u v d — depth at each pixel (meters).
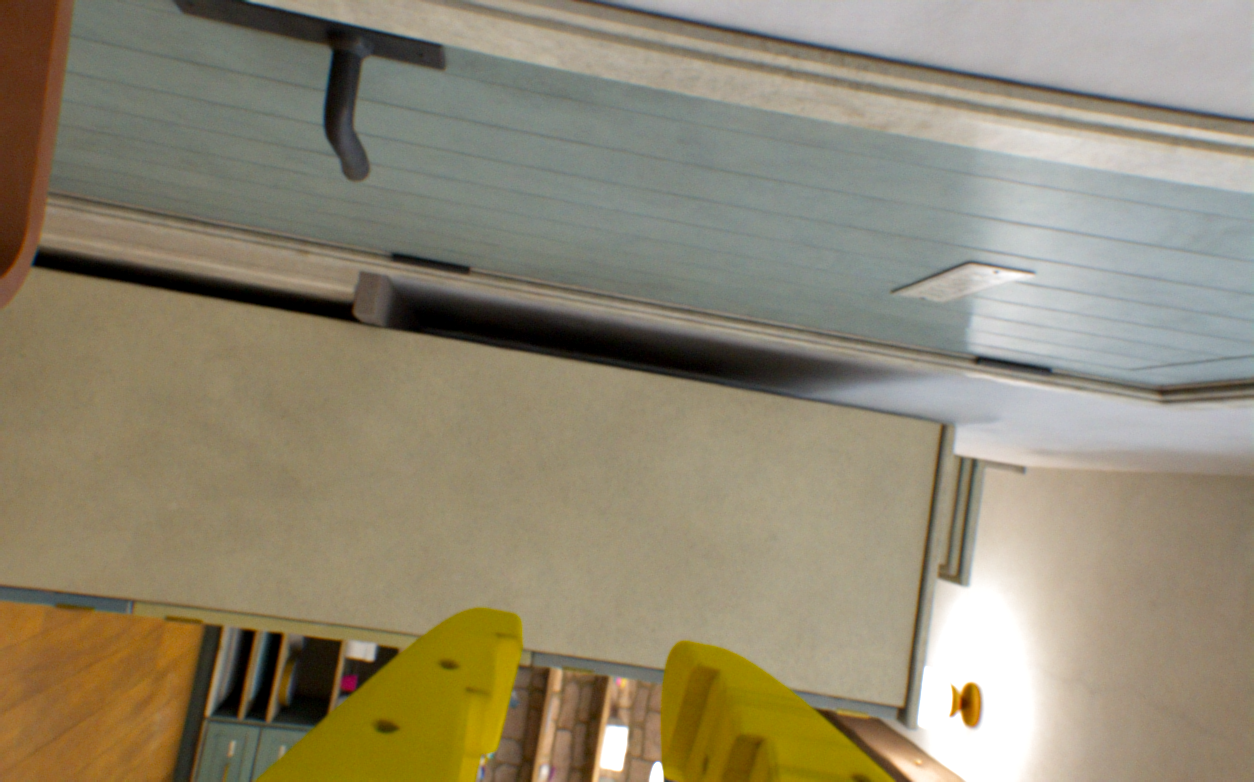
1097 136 0.607
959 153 0.730
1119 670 3.277
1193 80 0.569
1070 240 0.905
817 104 0.613
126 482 1.680
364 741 0.077
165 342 1.694
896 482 1.809
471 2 0.570
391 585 1.714
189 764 5.233
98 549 1.672
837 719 4.824
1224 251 0.877
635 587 1.755
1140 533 3.275
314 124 0.921
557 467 1.750
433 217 1.223
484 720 0.087
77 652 3.622
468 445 1.736
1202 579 2.986
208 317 1.702
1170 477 3.182
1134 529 3.307
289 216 1.367
